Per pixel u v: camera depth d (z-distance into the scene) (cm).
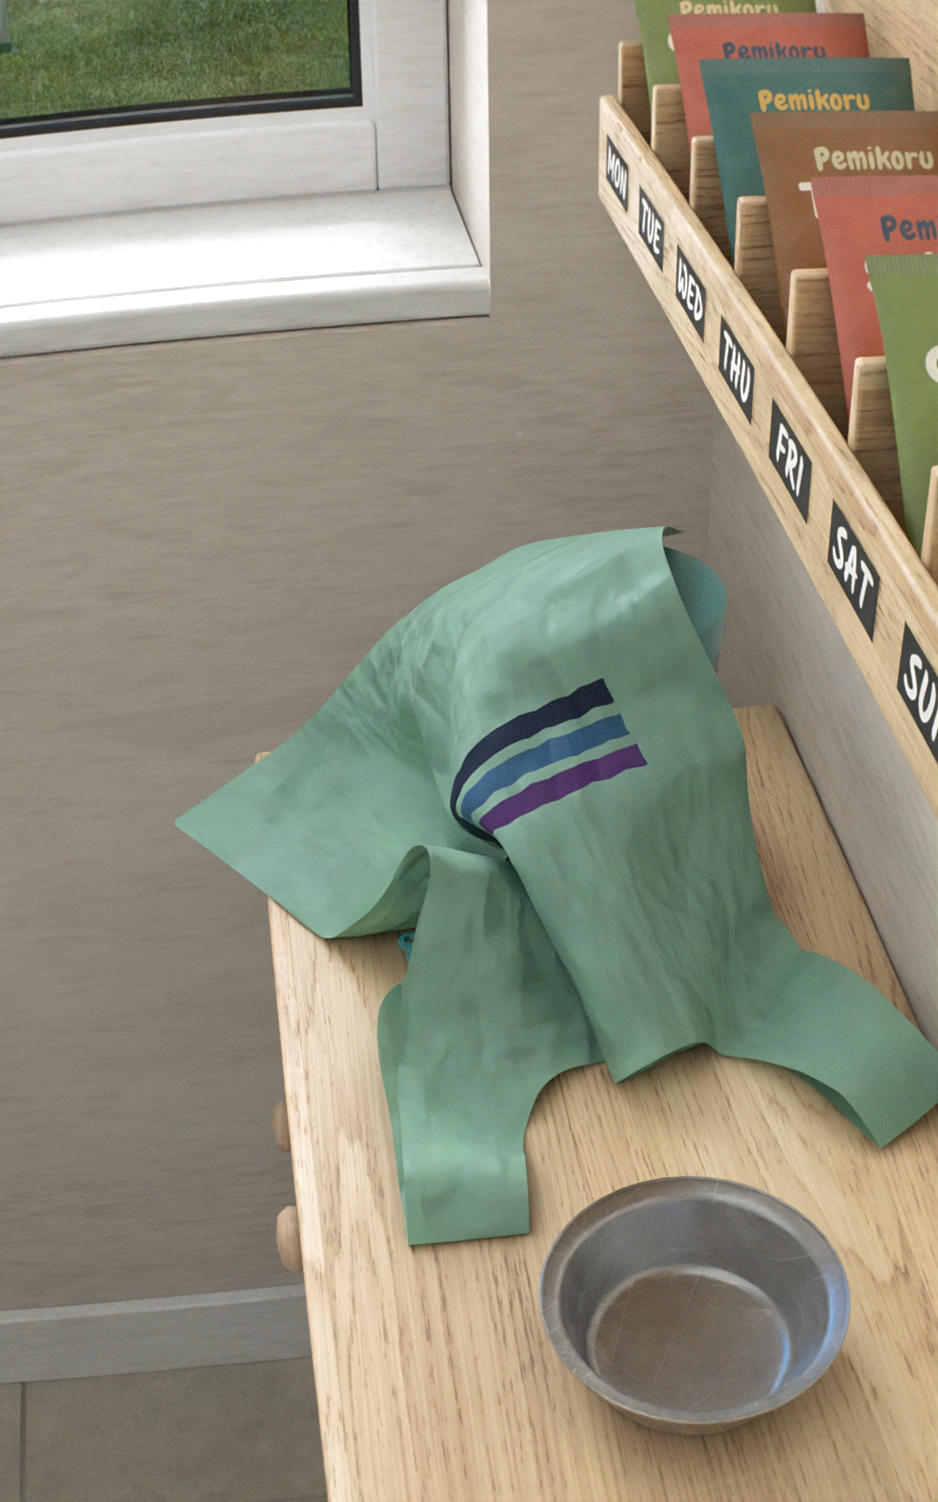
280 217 131.8
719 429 128.1
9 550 127.9
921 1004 97.6
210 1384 177.6
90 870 144.5
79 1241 168.6
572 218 119.5
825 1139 91.4
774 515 116.9
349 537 131.0
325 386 124.2
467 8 118.9
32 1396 176.2
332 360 123.2
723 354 75.4
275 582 132.3
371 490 129.1
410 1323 83.4
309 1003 99.6
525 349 124.5
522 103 114.6
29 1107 158.1
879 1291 84.0
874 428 62.8
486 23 111.6
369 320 122.5
